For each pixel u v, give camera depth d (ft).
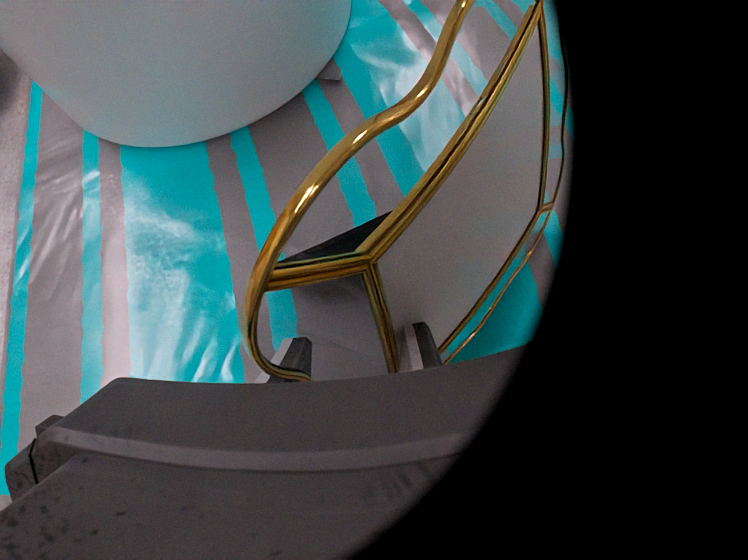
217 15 0.693
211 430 0.190
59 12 0.724
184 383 0.252
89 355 0.794
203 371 0.657
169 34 0.721
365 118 0.733
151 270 0.834
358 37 0.833
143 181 0.972
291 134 0.821
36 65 0.911
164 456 0.181
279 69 0.791
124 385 0.267
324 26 0.781
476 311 0.362
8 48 0.923
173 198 0.903
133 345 0.759
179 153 0.960
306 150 0.782
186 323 0.729
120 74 0.815
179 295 0.770
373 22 0.828
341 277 0.250
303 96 0.850
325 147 0.759
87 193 1.043
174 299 0.771
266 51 0.757
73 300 0.892
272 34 0.736
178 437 0.191
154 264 0.839
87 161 1.100
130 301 0.819
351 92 0.781
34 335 0.891
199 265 0.783
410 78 0.706
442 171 0.243
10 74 1.566
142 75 0.803
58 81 0.922
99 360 0.777
